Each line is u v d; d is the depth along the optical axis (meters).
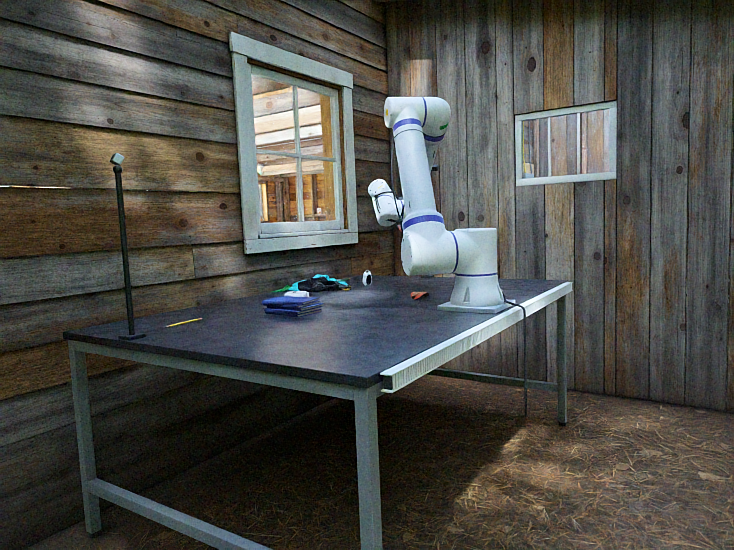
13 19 1.864
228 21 2.661
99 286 2.137
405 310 2.056
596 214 3.196
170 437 2.431
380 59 3.814
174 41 2.405
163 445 2.400
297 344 1.553
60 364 2.020
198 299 2.540
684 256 2.967
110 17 2.158
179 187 2.437
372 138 3.755
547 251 3.379
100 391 2.153
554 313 3.395
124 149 2.217
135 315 2.270
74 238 2.052
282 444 2.736
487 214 3.572
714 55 2.799
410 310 2.051
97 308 2.135
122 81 2.202
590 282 3.255
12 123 1.873
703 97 2.844
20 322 1.904
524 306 2.051
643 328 3.120
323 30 3.279
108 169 2.159
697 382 2.996
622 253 3.140
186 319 2.061
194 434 2.539
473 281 1.975
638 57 2.991
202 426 2.578
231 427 2.727
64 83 2.015
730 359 2.899
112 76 2.166
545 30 3.249
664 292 3.040
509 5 3.352
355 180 3.549
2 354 1.861
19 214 1.895
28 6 1.905
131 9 2.227
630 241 3.110
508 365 3.601
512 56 3.374
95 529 1.977
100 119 2.127
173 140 2.413
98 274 2.135
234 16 2.695
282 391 3.040
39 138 1.945
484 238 1.958
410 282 2.960
